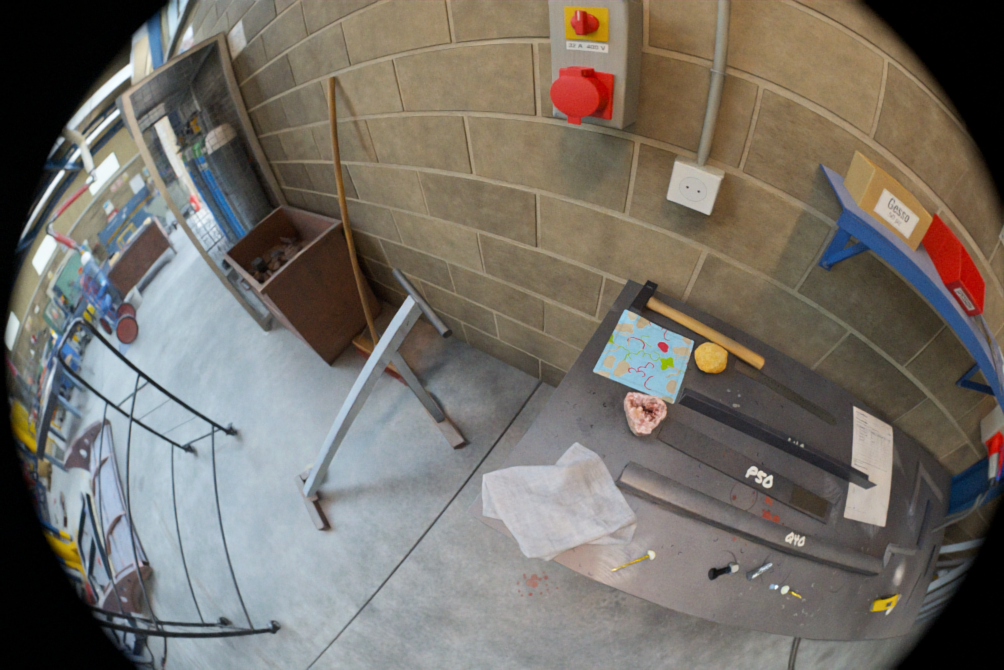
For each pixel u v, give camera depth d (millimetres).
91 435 1125
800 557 368
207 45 412
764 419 545
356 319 1685
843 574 305
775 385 581
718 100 330
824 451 480
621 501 494
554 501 485
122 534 778
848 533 358
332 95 686
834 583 301
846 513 387
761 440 520
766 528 393
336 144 827
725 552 415
